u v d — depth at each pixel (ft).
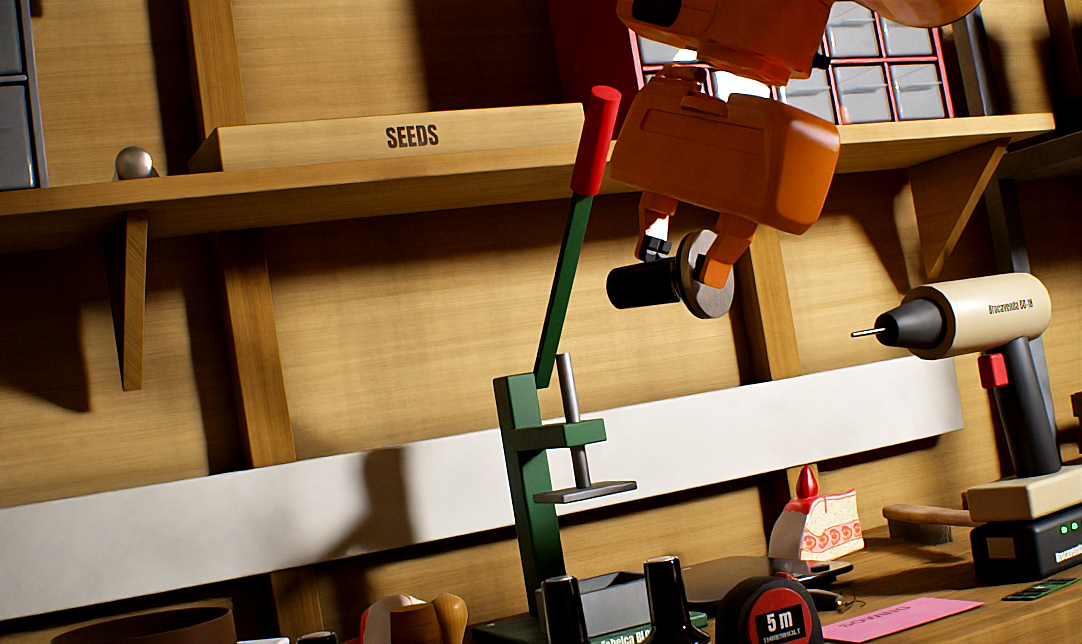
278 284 4.519
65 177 4.264
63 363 4.197
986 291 3.656
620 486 3.829
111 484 4.215
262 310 4.357
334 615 4.465
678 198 2.937
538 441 3.974
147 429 4.284
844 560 4.556
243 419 4.315
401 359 4.669
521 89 4.980
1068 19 6.057
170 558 4.123
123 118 4.364
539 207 4.954
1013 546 3.642
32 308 4.176
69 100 4.296
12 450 4.100
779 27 2.784
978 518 3.751
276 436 4.328
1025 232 5.943
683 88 3.007
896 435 5.325
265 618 4.368
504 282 4.862
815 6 2.812
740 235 2.808
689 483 4.910
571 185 3.837
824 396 5.200
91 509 4.041
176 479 4.303
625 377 5.019
